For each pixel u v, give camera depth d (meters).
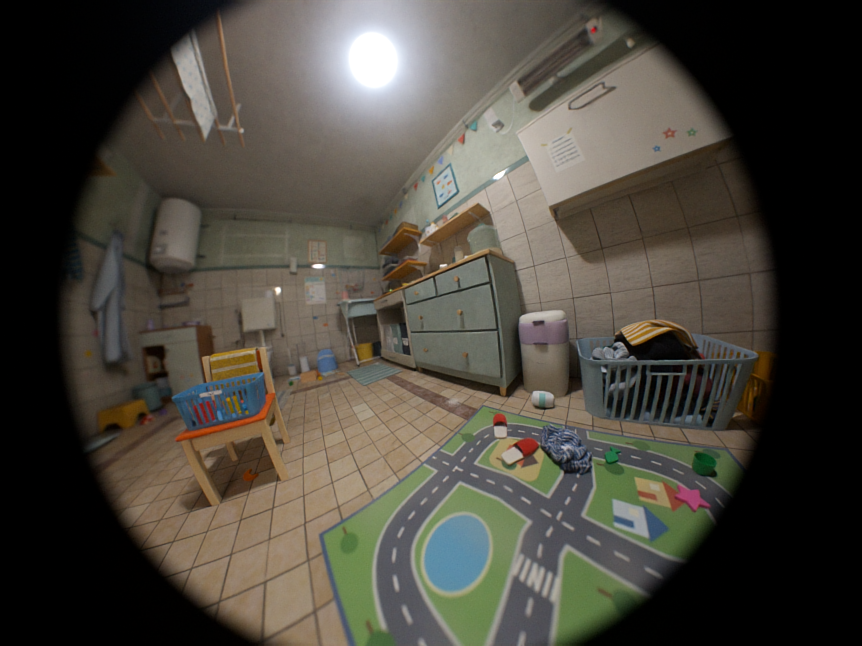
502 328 0.773
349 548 0.197
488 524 0.230
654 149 0.228
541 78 0.452
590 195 0.520
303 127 0.881
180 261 0.877
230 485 0.285
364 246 2.667
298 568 0.138
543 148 0.569
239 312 1.438
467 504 0.291
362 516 0.278
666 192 0.293
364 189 1.876
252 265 1.590
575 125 0.416
